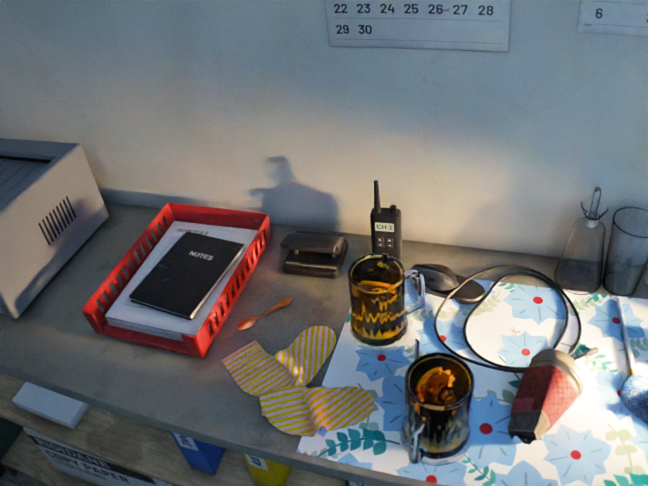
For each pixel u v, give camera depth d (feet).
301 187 3.770
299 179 3.734
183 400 2.849
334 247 3.418
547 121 2.936
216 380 2.942
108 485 4.901
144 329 3.242
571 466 2.301
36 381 3.066
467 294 3.202
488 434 2.502
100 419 4.327
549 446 2.401
